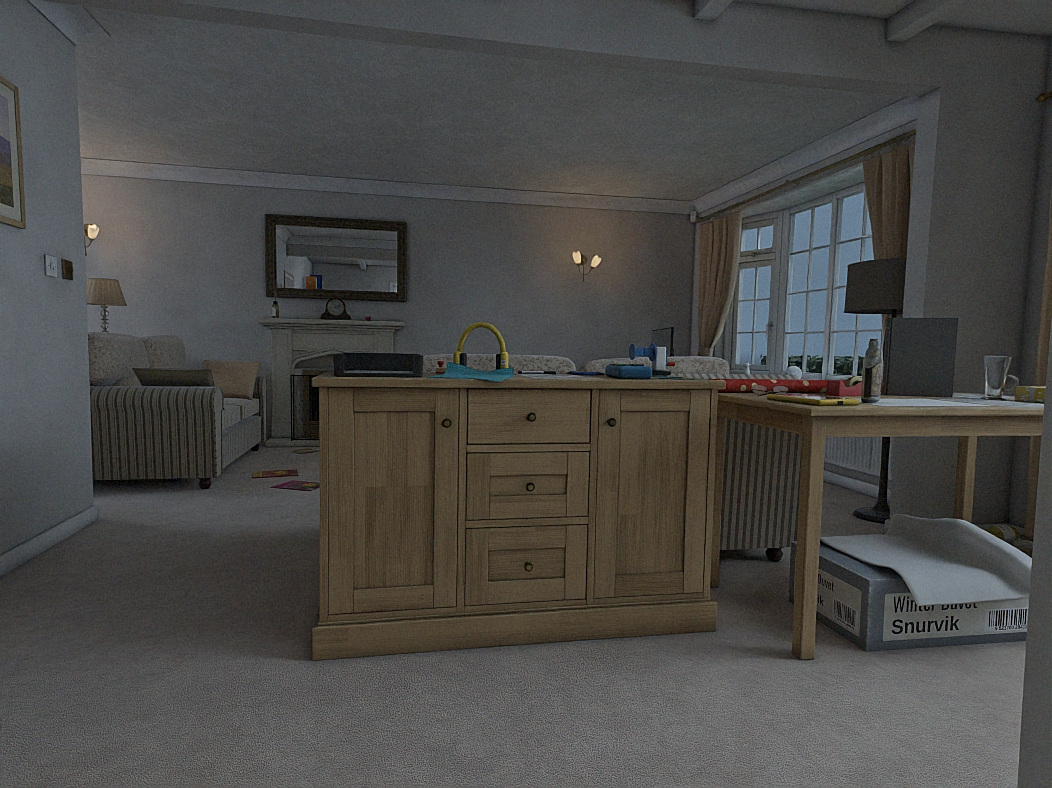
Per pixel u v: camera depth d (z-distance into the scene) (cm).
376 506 182.7
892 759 142.9
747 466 258.7
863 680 176.3
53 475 280.3
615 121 410.7
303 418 547.4
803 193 488.7
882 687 173.0
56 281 282.2
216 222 554.2
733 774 136.1
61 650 185.4
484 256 600.4
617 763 138.7
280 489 388.6
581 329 624.1
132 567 252.5
